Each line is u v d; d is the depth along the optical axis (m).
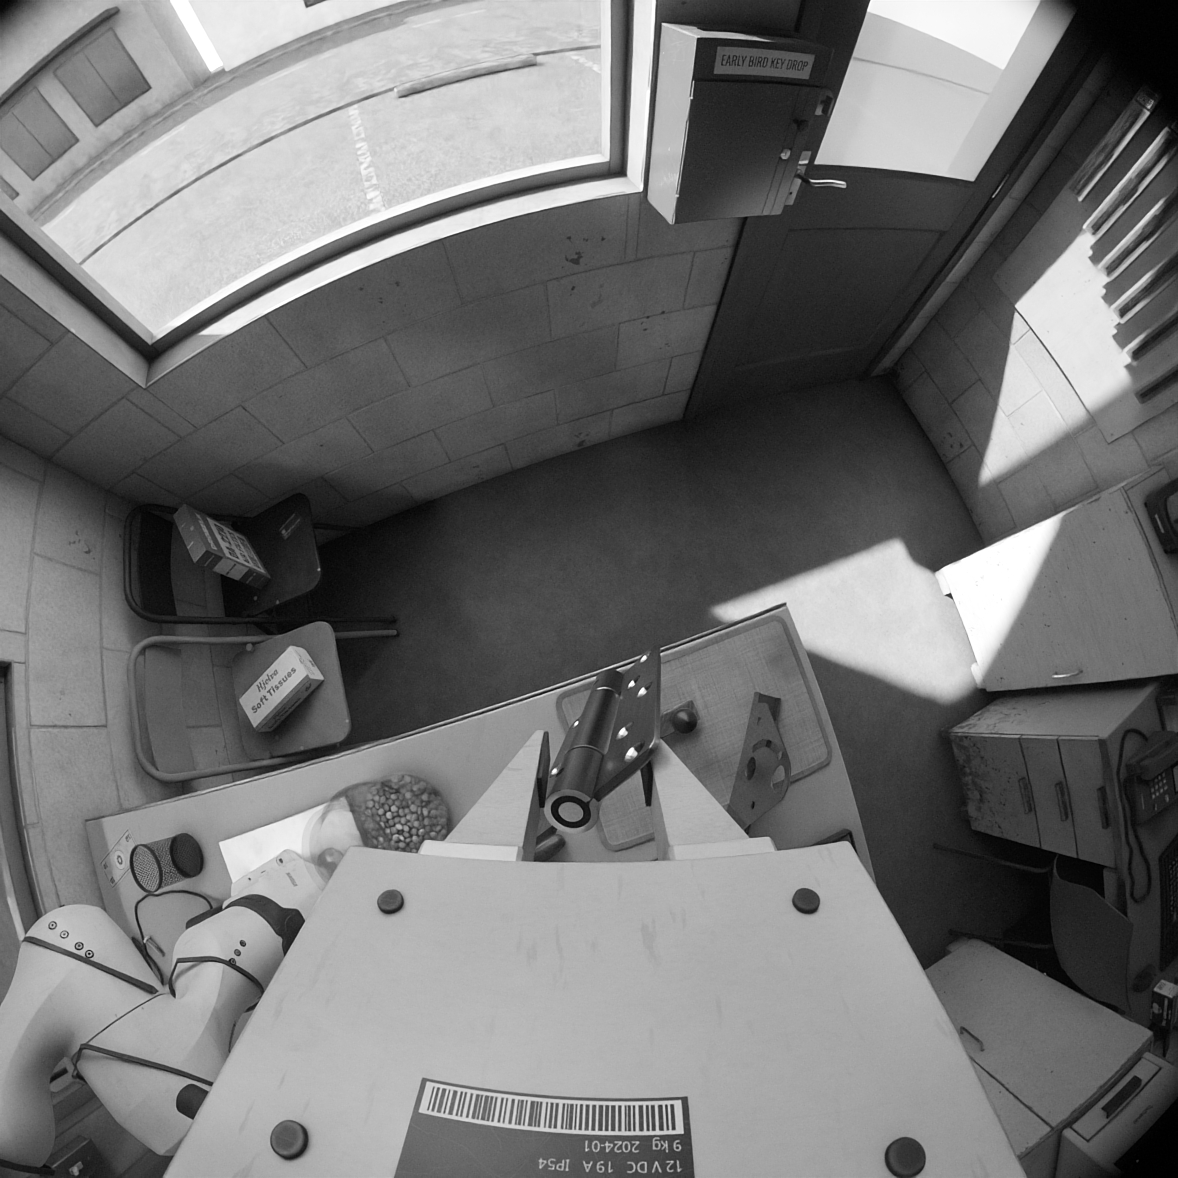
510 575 1.584
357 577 1.642
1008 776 0.948
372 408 1.098
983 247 0.859
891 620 1.414
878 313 1.200
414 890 0.088
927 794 1.264
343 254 0.717
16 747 0.514
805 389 1.642
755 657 0.560
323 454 1.196
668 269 0.913
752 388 1.549
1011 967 0.809
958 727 1.216
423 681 1.535
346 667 1.573
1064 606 0.853
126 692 0.838
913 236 0.847
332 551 1.678
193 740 1.014
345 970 0.067
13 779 0.499
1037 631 0.972
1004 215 0.713
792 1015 0.052
